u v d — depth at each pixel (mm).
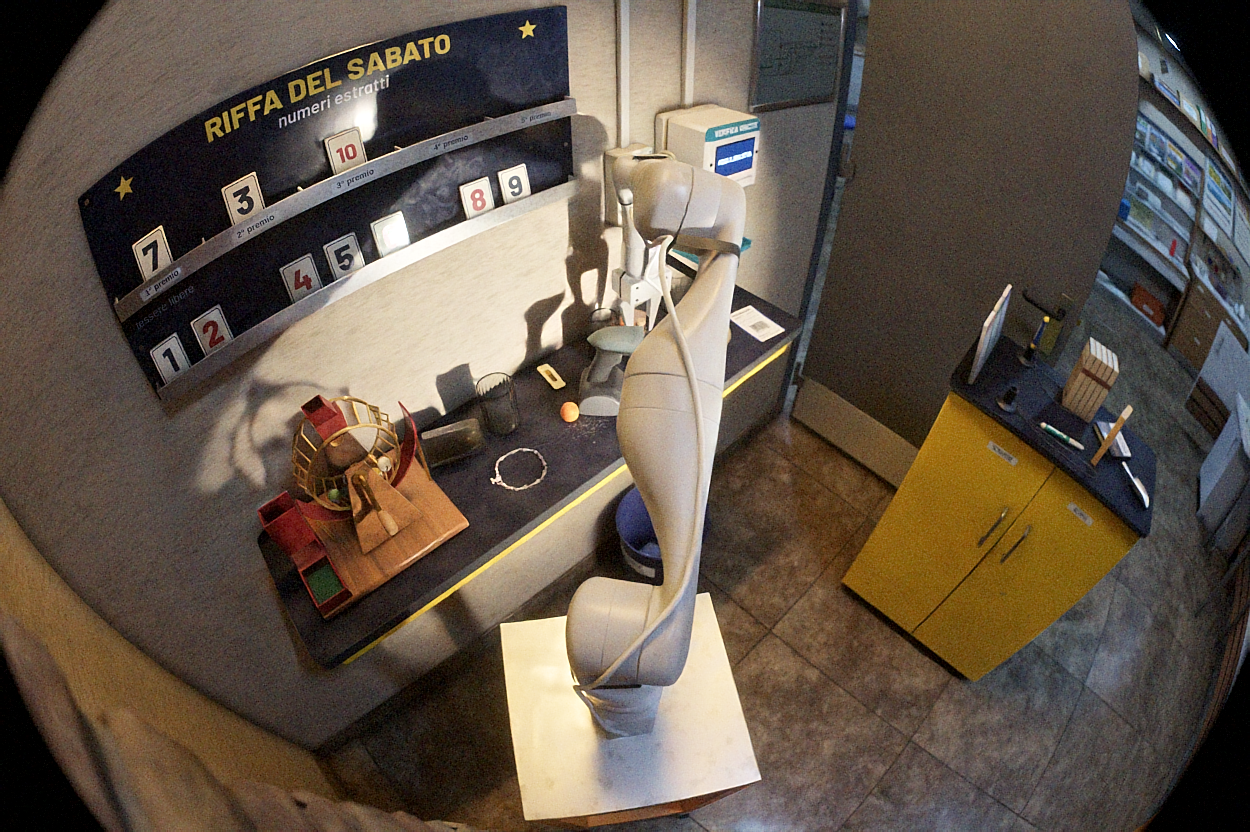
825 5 1060
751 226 1407
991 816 1084
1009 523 1098
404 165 654
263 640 936
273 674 1001
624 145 939
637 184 586
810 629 1676
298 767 1070
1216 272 2166
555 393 1056
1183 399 2461
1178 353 2765
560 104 766
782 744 1408
